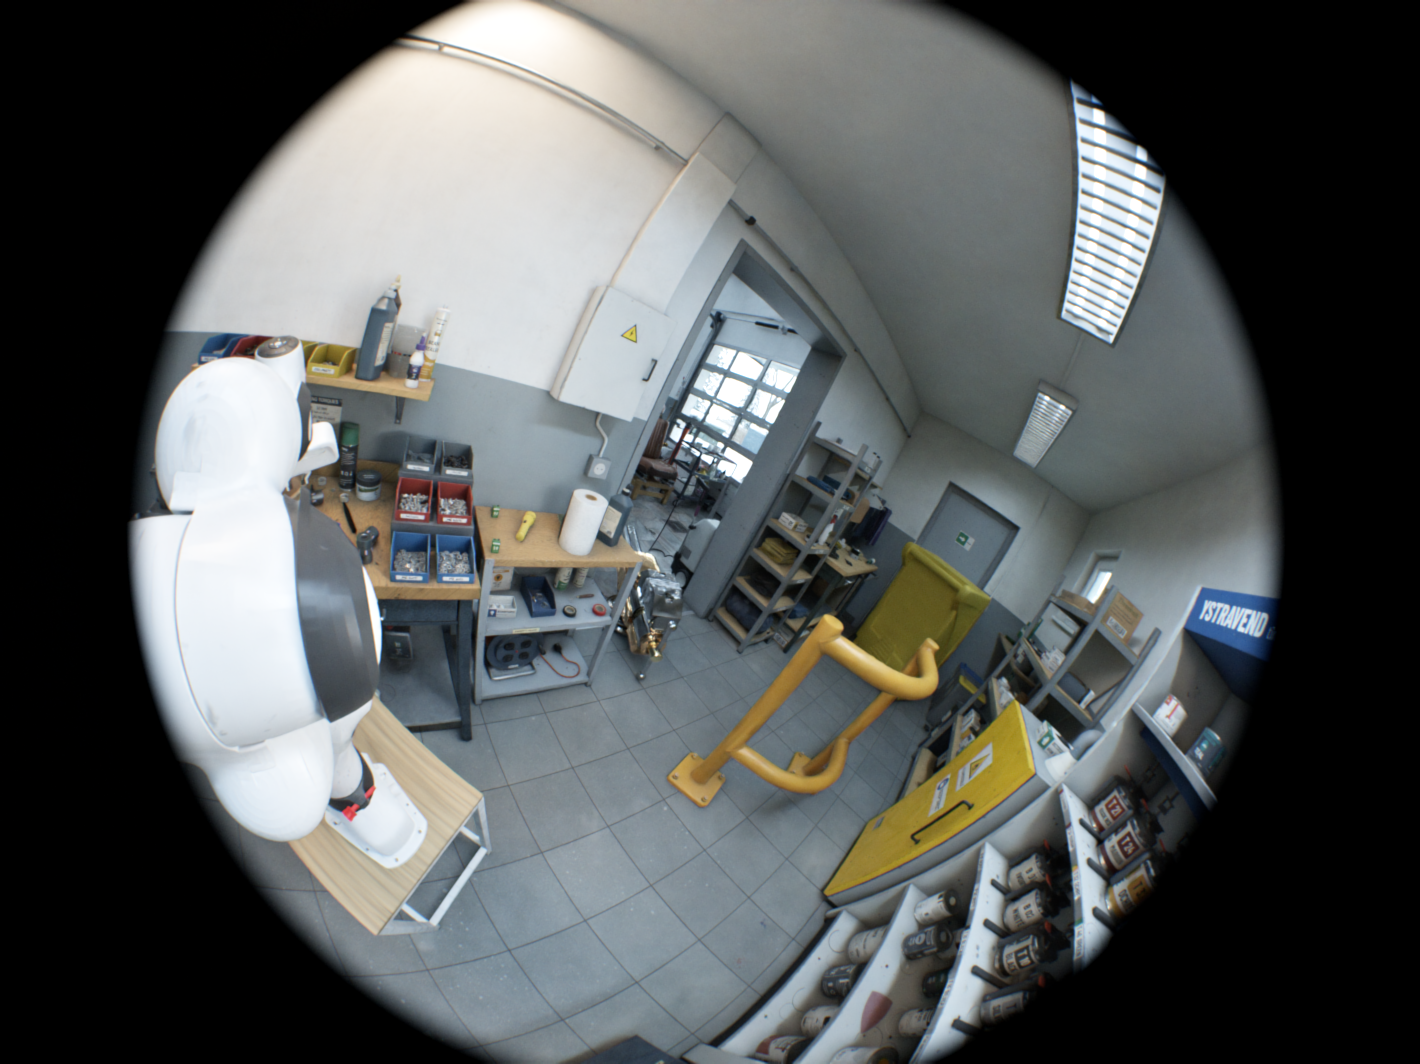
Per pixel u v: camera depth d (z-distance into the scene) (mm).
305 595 71
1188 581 409
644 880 814
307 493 90
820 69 327
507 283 767
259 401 58
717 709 1871
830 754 1500
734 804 1299
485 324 802
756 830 1190
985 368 1658
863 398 2434
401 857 225
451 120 280
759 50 305
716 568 2592
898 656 2695
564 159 583
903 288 1467
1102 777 322
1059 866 260
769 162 911
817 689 2453
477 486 1083
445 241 557
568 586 1489
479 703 1168
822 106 495
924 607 2616
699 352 6061
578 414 1204
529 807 899
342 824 191
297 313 339
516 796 912
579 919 575
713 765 1256
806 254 1345
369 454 739
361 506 657
